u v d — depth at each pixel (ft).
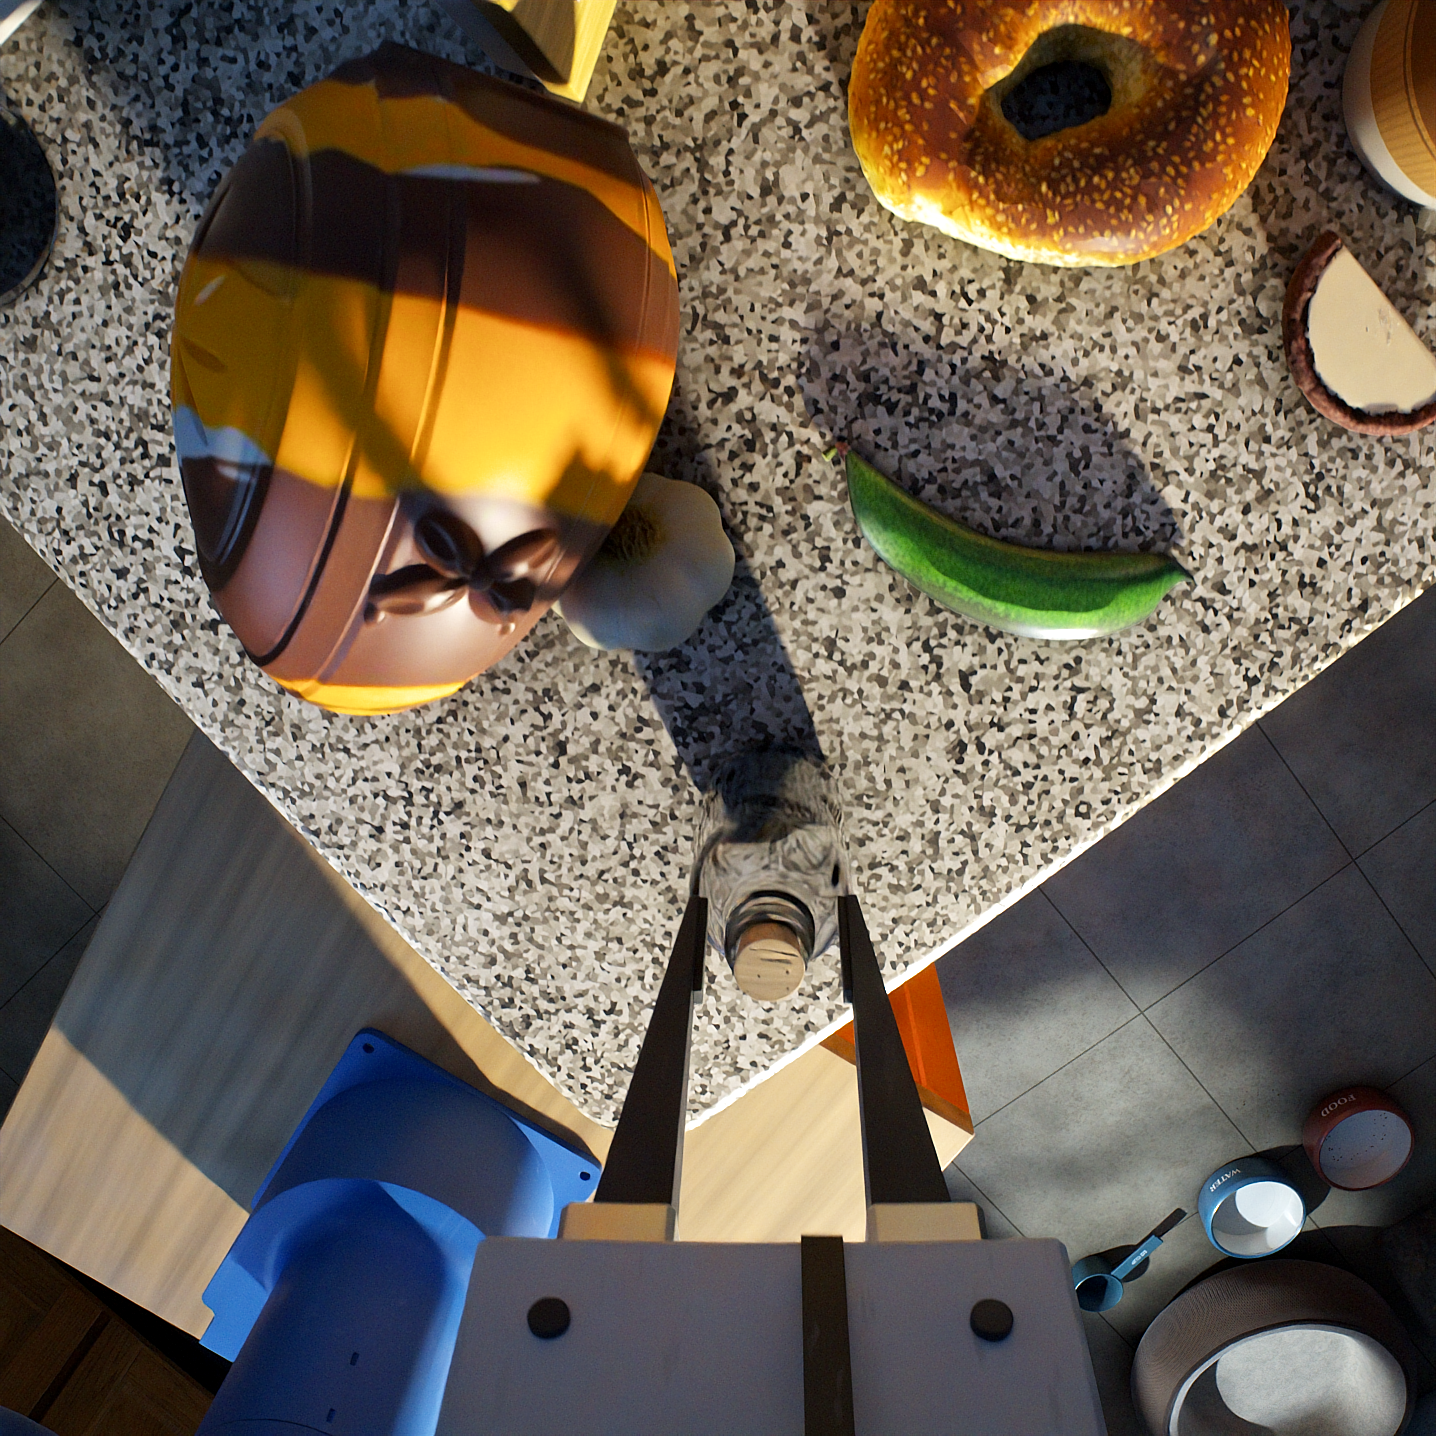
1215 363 0.993
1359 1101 4.463
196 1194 1.793
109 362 1.035
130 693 4.312
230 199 0.703
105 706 4.333
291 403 0.691
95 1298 4.785
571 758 1.127
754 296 0.997
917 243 0.978
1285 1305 4.510
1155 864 4.322
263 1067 1.712
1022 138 0.908
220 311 0.698
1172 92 0.853
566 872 1.162
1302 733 4.149
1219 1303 4.615
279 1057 1.705
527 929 1.183
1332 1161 4.650
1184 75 0.845
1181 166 0.863
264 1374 1.241
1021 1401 0.484
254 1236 1.504
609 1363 0.508
